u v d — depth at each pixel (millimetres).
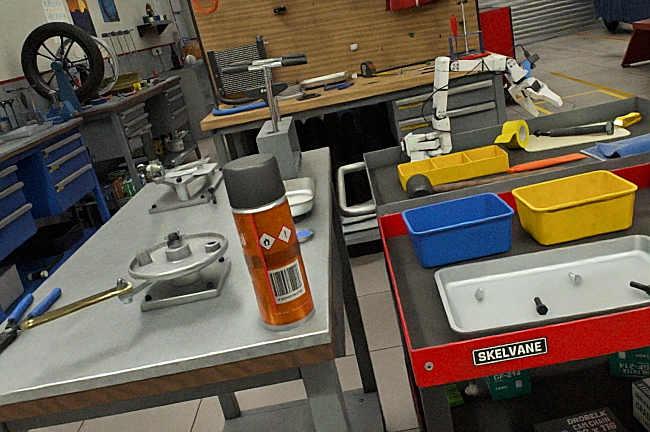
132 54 6927
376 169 1561
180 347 696
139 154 6021
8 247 2842
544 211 906
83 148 3777
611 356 1081
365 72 2907
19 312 877
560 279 830
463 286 866
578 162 1281
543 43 9463
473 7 2978
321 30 2998
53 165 3367
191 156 6620
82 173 3751
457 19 2995
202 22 2976
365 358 1680
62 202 3434
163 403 728
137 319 793
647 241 839
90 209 4571
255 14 2968
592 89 5623
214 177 1440
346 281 1603
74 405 688
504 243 933
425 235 915
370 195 3456
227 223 1106
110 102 4509
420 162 1409
